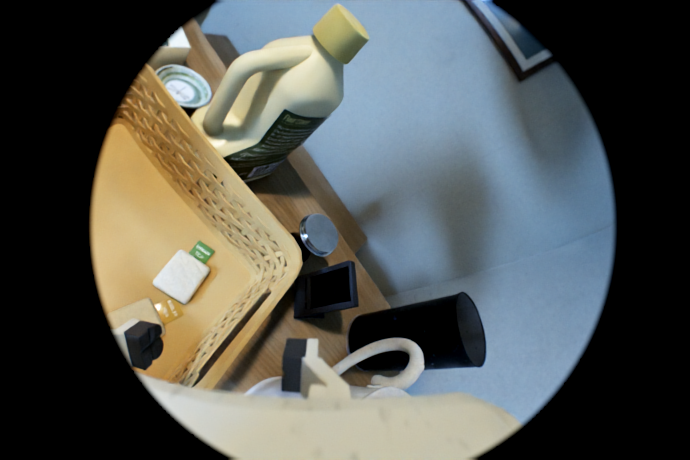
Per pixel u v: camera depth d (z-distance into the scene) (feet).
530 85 1.982
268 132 0.909
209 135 0.860
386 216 3.373
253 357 0.899
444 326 0.918
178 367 0.672
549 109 1.991
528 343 1.769
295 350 0.309
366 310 1.488
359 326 1.260
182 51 1.028
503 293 2.471
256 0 2.738
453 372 1.999
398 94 2.595
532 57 1.815
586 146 1.944
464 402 0.195
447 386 1.906
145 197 0.818
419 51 2.297
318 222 1.045
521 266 2.647
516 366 1.665
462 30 2.030
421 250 3.358
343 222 3.207
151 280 0.739
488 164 2.492
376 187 3.242
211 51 1.367
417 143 2.746
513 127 2.223
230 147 0.897
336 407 0.185
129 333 0.265
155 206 0.837
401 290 3.859
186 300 0.772
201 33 1.351
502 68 2.033
